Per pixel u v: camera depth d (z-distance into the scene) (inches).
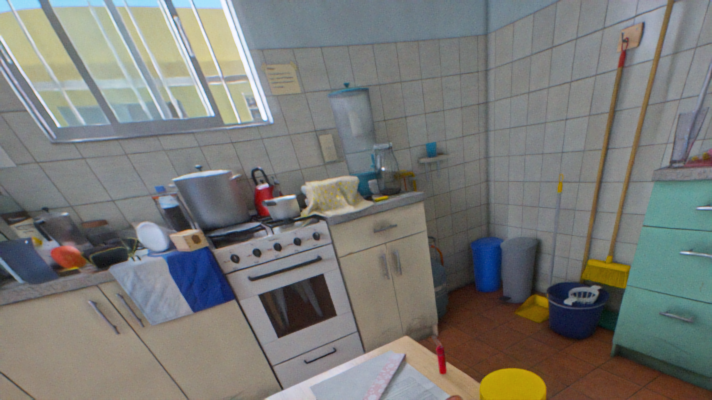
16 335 48.91
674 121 63.24
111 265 52.09
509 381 16.69
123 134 61.87
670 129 64.10
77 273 50.28
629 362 72.10
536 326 89.39
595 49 68.54
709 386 62.10
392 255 73.56
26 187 57.88
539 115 82.36
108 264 51.55
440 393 25.78
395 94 79.56
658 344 63.94
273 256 61.26
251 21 62.84
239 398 69.62
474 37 83.70
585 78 71.71
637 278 61.80
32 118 55.32
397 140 84.16
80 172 59.93
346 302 73.14
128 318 54.08
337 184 64.95
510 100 86.83
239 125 69.01
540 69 78.12
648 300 61.91
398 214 70.04
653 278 59.60
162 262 52.20
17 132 55.20
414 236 74.34
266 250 60.22
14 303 47.44
